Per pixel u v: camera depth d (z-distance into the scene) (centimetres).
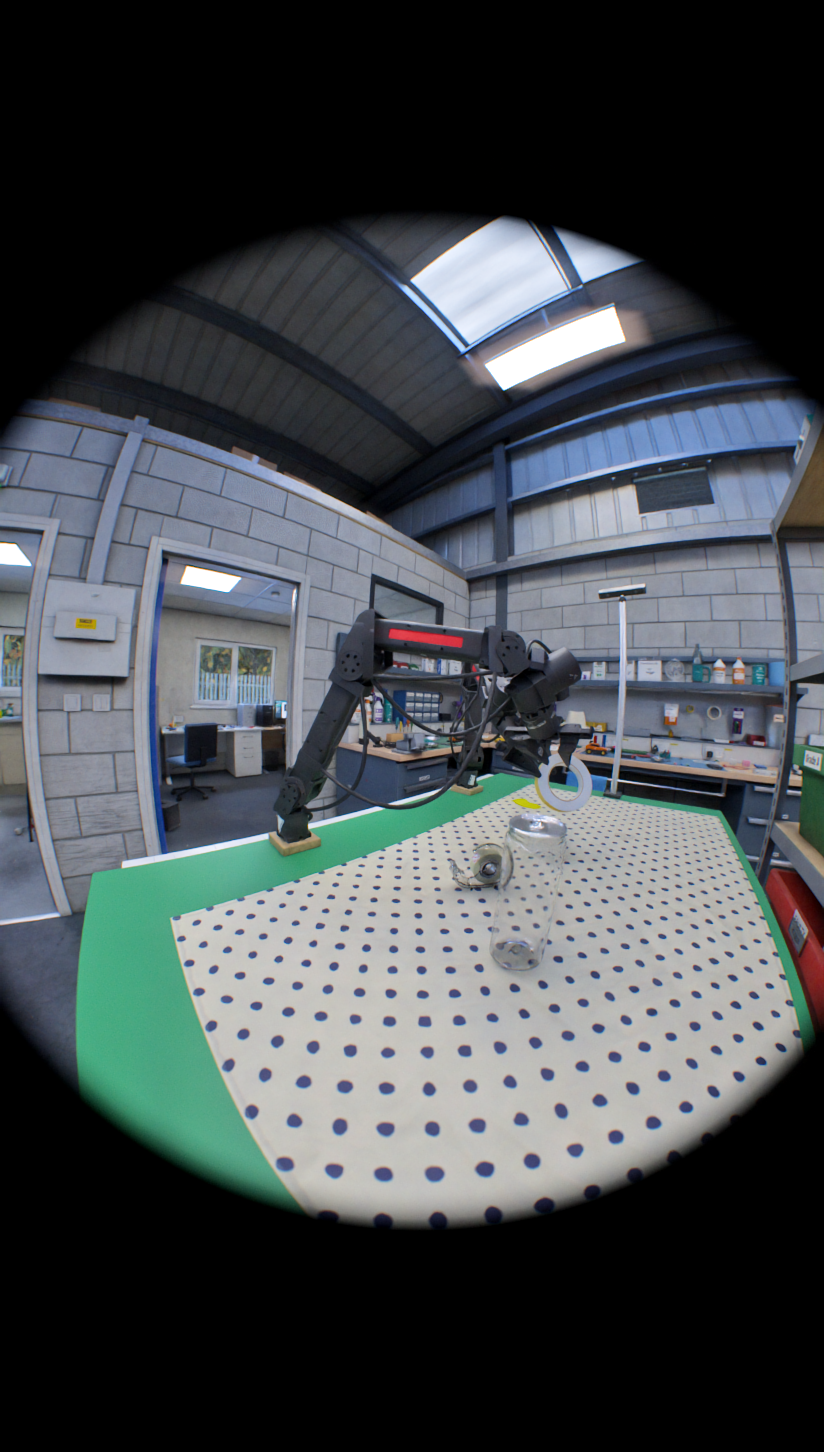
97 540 99.1
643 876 45.3
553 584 281.9
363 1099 14.1
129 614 115.3
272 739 489.0
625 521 242.8
